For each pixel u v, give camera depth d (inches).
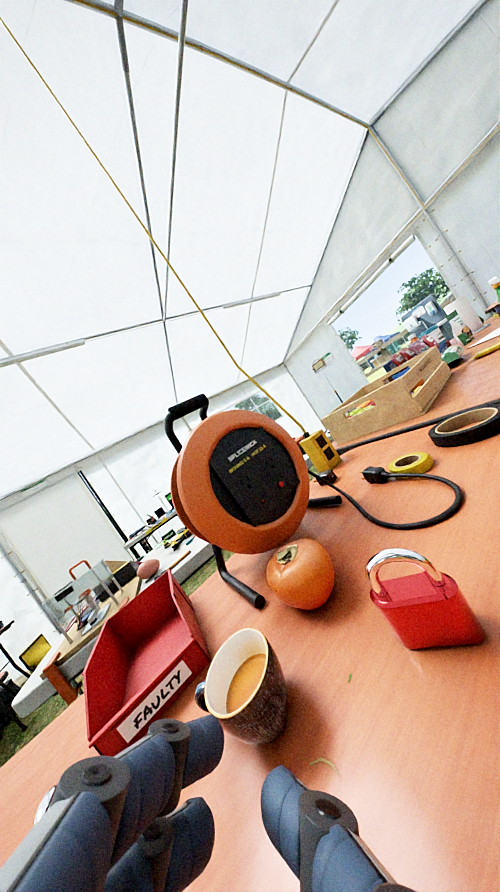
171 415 14.72
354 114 83.29
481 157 73.39
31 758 10.44
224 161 68.51
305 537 14.62
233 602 12.85
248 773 5.55
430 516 9.83
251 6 45.56
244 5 45.04
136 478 126.72
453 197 82.80
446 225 88.09
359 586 8.81
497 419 11.89
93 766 2.00
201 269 89.77
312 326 158.83
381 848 3.54
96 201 57.15
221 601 13.66
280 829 2.44
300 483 14.32
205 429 12.88
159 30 42.68
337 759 4.89
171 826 2.45
